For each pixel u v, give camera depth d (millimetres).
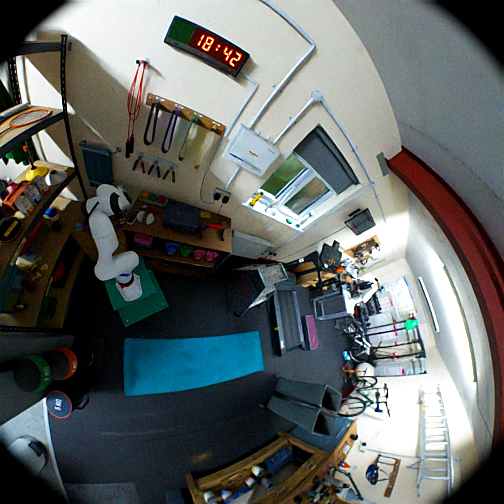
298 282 2751
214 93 487
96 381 612
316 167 1037
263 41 269
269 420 1261
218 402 1137
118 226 875
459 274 629
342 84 420
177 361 1163
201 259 1424
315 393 1080
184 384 1071
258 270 1419
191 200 1168
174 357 1168
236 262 2270
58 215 602
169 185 983
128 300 760
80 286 876
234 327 1745
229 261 2197
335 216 1549
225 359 1460
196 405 1007
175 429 750
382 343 3670
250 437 1020
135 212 813
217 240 1176
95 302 928
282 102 556
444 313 1208
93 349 732
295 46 282
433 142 351
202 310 1613
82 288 884
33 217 302
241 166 868
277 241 1972
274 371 1719
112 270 527
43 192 348
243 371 1490
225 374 1360
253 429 1103
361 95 449
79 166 573
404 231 1998
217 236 1194
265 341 1897
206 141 736
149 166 795
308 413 918
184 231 988
